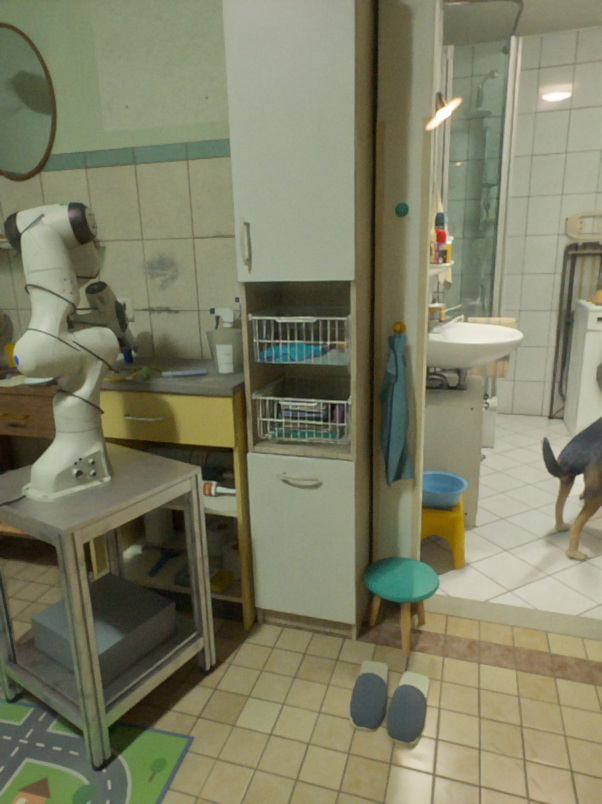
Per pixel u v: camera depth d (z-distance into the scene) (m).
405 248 1.642
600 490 2.232
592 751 1.389
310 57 1.375
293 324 1.919
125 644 1.465
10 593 2.104
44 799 1.301
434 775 1.336
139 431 1.762
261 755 1.400
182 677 1.661
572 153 3.610
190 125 1.857
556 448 3.428
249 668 1.691
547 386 4.014
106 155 1.974
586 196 3.646
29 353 1.273
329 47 1.357
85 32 1.884
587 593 2.007
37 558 2.344
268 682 1.632
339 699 1.564
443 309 2.708
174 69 1.825
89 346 1.366
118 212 2.017
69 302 1.333
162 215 1.969
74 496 1.352
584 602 1.957
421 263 1.638
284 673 1.665
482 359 2.386
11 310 2.271
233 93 1.452
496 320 2.981
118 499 1.328
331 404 1.858
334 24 1.341
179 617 1.688
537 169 3.690
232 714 1.524
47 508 1.292
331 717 1.505
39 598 2.067
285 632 1.842
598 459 2.235
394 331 1.677
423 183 1.581
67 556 1.205
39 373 1.298
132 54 1.854
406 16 1.492
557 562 2.205
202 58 1.790
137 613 1.550
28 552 2.392
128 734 1.466
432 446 2.461
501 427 3.852
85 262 1.551
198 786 1.324
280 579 1.797
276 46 1.392
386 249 1.659
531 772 1.337
